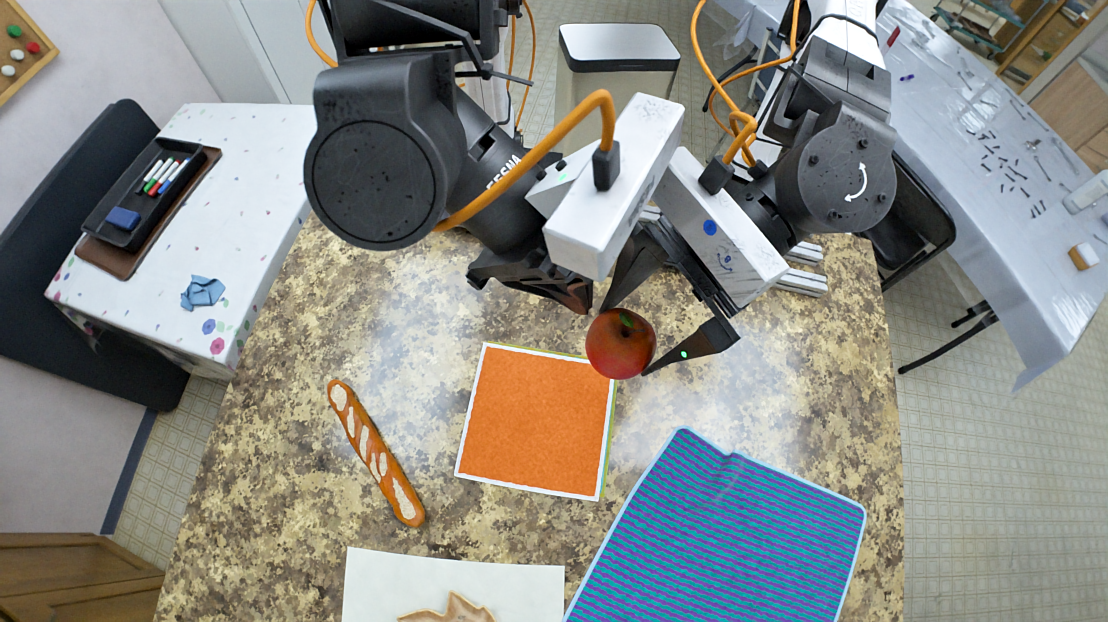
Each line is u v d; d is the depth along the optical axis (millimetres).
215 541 464
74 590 637
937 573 1184
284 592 448
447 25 160
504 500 532
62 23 683
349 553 483
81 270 757
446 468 546
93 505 999
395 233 155
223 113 1013
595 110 1504
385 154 136
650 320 660
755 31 1522
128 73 925
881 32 1527
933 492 1328
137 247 777
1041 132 1360
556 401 594
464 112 200
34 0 596
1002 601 1114
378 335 623
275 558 466
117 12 819
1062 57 1843
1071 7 2501
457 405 585
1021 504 1292
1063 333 842
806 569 497
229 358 715
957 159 1132
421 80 140
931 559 1210
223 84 1261
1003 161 1179
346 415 542
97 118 848
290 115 1004
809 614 468
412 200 148
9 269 671
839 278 721
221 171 908
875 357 653
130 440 1168
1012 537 1230
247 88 1276
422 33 173
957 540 1237
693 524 526
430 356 614
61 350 838
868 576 491
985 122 1291
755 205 261
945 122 1232
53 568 674
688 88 2283
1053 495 1304
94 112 856
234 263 791
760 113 484
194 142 888
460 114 199
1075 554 1175
